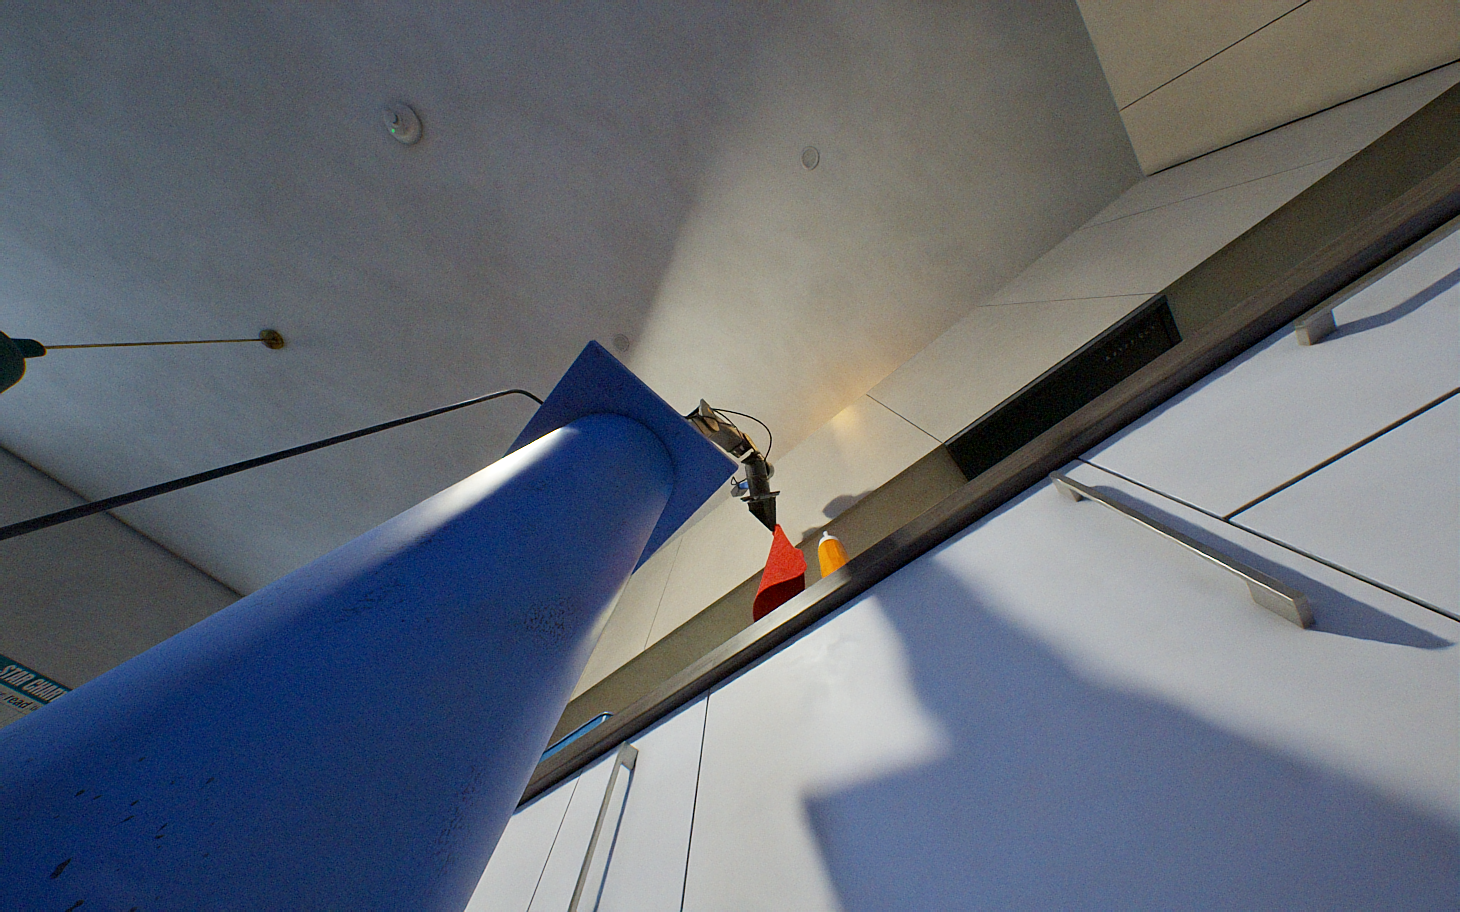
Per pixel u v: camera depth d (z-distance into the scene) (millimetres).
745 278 1742
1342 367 308
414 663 133
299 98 1499
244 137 1543
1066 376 901
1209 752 210
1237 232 820
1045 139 1558
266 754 98
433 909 112
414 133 1525
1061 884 210
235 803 90
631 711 595
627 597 1749
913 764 302
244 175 1590
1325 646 210
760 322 1811
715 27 1430
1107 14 1170
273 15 1410
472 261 1712
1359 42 837
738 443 1003
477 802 132
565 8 1409
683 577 1473
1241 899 173
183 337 1823
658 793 459
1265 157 961
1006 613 343
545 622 184
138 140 1543
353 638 128
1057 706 269
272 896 85
